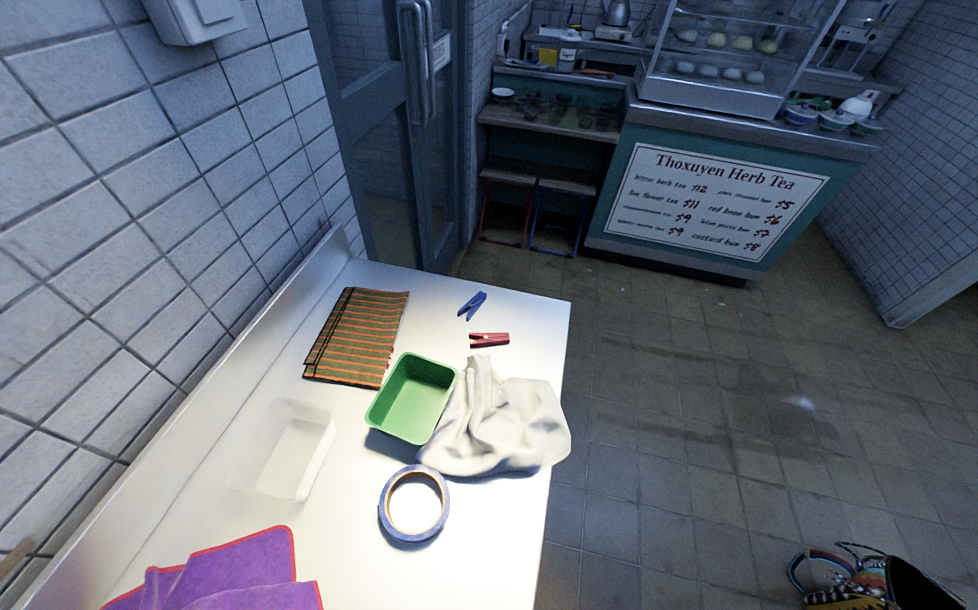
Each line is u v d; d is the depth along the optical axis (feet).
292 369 1.879
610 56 7.527
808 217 5.156
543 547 3.742
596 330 5.746
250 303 1.773
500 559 1.361
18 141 0.846
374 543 1.378
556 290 6.306
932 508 4.074
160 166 1.201
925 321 6.196
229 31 1.191
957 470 4.390
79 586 1.113
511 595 1.285
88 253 1.049
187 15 1.046
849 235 7.245
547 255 6.925
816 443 4.594
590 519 3.936
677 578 3.580
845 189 7.573
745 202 5.234
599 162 6.322
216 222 1.477
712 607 3.421
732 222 5.523
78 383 1.092
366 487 1.514
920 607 3.132
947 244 5.334
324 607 1.236
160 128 1.172
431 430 1.530
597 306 6.094
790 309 6.248
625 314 6.000
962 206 5.217
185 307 1.419
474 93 4.998
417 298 2.251
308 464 1.564
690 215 5.629
